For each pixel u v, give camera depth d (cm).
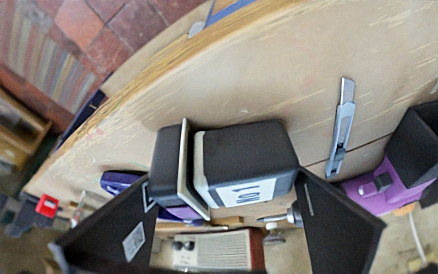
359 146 14.4
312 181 8.0
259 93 9.5
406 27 6.2
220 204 10.2
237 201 10.0
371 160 16.6
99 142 12.4
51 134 144.6
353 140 13.3
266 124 10.1
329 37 7.1
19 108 103.4
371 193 15.3
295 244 45.5
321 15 6.3
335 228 5.6
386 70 8.2
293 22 6.7
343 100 9.5
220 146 9.5
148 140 12.3
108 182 14.6
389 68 8.1
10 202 26.5
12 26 63.1
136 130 11.4
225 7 22.7
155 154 9.0
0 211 22.8
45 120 130.0
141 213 7.2
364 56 7.7
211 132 10.3
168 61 9.6
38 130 123.0
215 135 10.1
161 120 10.8
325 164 16.1
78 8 68.2
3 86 93.9
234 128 10.3
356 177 18.9
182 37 68.6
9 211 85.6
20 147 97.7
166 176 7.9
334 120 11.3
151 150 13.2
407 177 11.1
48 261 77.4
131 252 5.6
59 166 16.2
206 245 38.1
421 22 5.8
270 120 10.4
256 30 7.0
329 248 5.7
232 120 11.0
